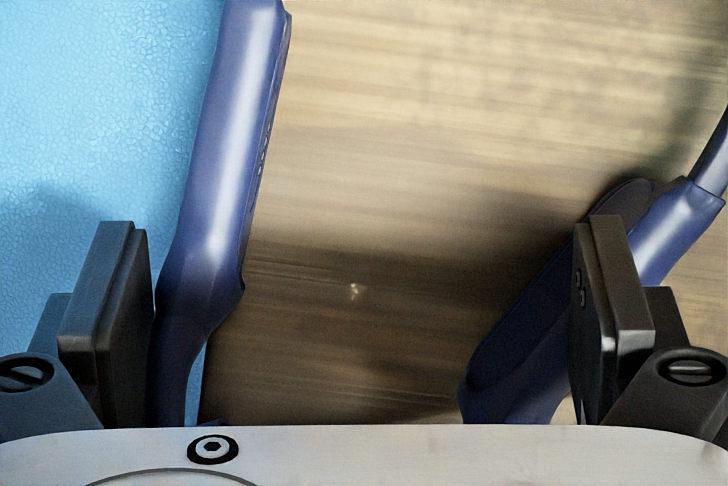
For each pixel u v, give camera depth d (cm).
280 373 28.5
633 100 27.6
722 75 27.5
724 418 20.7
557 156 27.8
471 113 27.6
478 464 17.6
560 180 27.9
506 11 27.3
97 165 27.4
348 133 27.7
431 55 27.4
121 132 27.3
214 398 28.6
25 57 27.0
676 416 19.9
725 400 20.5
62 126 27.2
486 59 27.4
